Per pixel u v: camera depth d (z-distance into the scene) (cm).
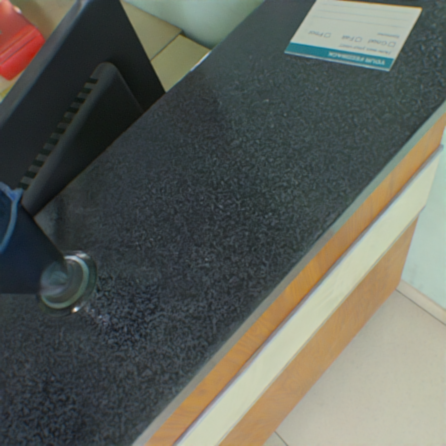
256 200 34.7
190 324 31.3
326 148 35.0
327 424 119.4
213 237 34.2
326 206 32.5
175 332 31.3
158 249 35.3
